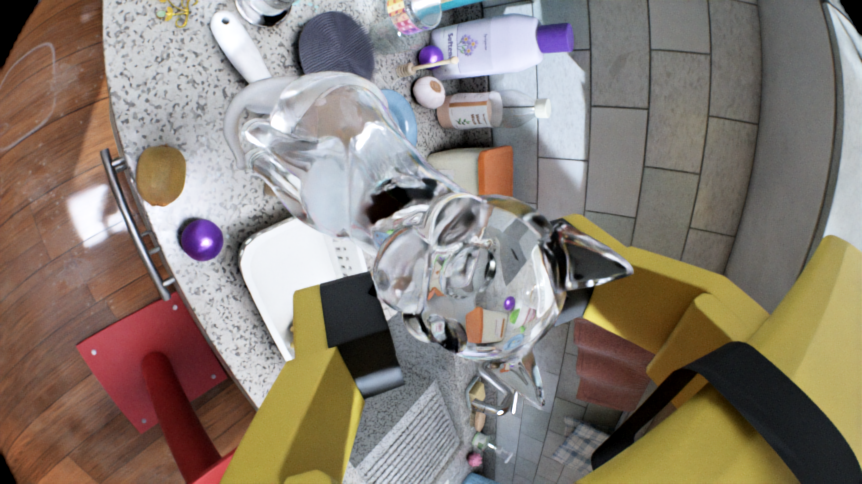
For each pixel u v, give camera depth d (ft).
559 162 1.858
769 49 0.780
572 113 1.667
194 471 1.641
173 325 3.042
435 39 1.575
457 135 2.046
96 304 2.265
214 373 3.556
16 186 1.243
